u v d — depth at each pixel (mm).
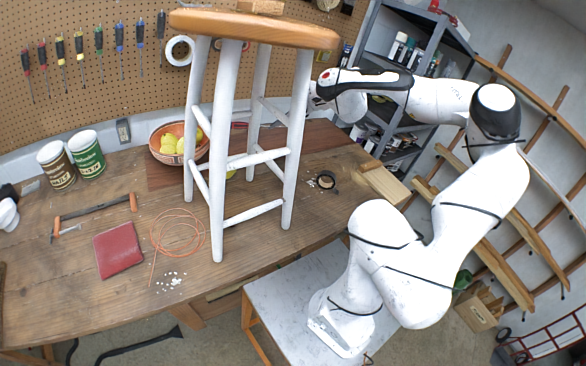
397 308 282
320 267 667
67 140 563
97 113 593
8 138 315
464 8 1137
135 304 414
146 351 833
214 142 363
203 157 883
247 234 688
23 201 400
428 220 2007
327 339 493
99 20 388
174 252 564
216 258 572
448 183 1758
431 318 249
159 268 513
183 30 232
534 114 998
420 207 2058
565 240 885
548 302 967
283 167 978
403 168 2127
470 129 338
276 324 503
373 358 1163
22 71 261
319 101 644
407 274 286
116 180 661
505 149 269
